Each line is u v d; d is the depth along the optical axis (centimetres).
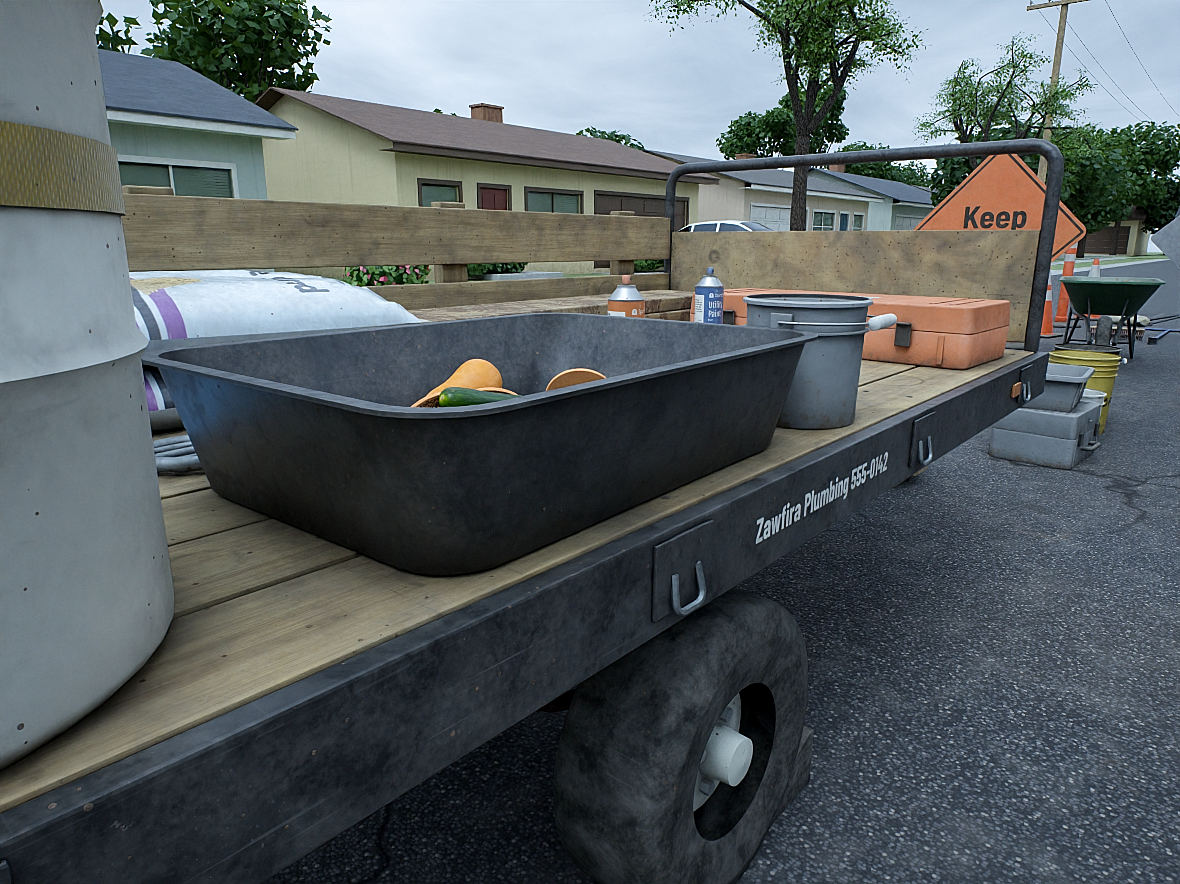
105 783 39.4
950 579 210.2
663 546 73.3
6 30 36.5
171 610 53.1
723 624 95.7
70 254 41.0
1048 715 149.7
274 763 45.7
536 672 62.8
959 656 171.0
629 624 71.9
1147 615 190.3
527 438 61.7
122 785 39.4
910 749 139.5
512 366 123.8
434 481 58.3
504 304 193.4
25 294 38.1
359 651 52.6
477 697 58.0
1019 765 135.3
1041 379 195.9
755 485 88.3
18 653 39.0
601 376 108.0
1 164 36.2
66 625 41.4
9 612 38.4
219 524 75.2
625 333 122.1
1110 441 358.1
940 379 157.0
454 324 115.0
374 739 51.2
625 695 91.9
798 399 113.1
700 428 84.9
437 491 58.7
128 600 46.2
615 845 89.4
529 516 65.7
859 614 190.1
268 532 72.9
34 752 41.6
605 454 71.6
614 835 89.2
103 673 44.1
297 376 95.5
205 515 77.7
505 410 56.4
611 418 70.2
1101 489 287.9
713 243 252.3
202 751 42.3
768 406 97.5
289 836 47.4
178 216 144.0
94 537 43.0
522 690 61.8
